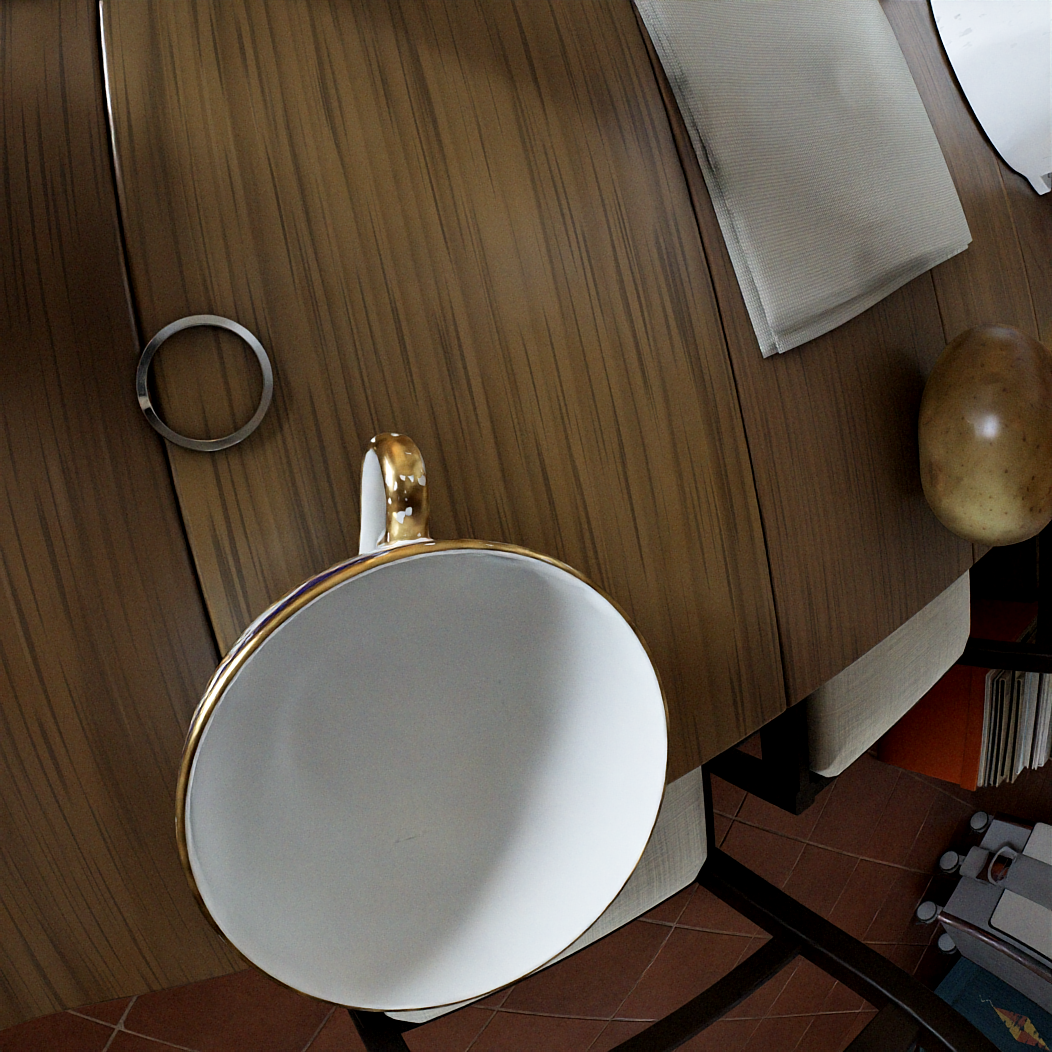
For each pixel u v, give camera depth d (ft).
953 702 3.888
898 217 0.867
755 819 3.955
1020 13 0.892
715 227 0.733
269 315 0.538
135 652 0.479
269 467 0.530
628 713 0.476
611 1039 3.450
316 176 0.559
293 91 0.555
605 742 0.494
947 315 0.935
